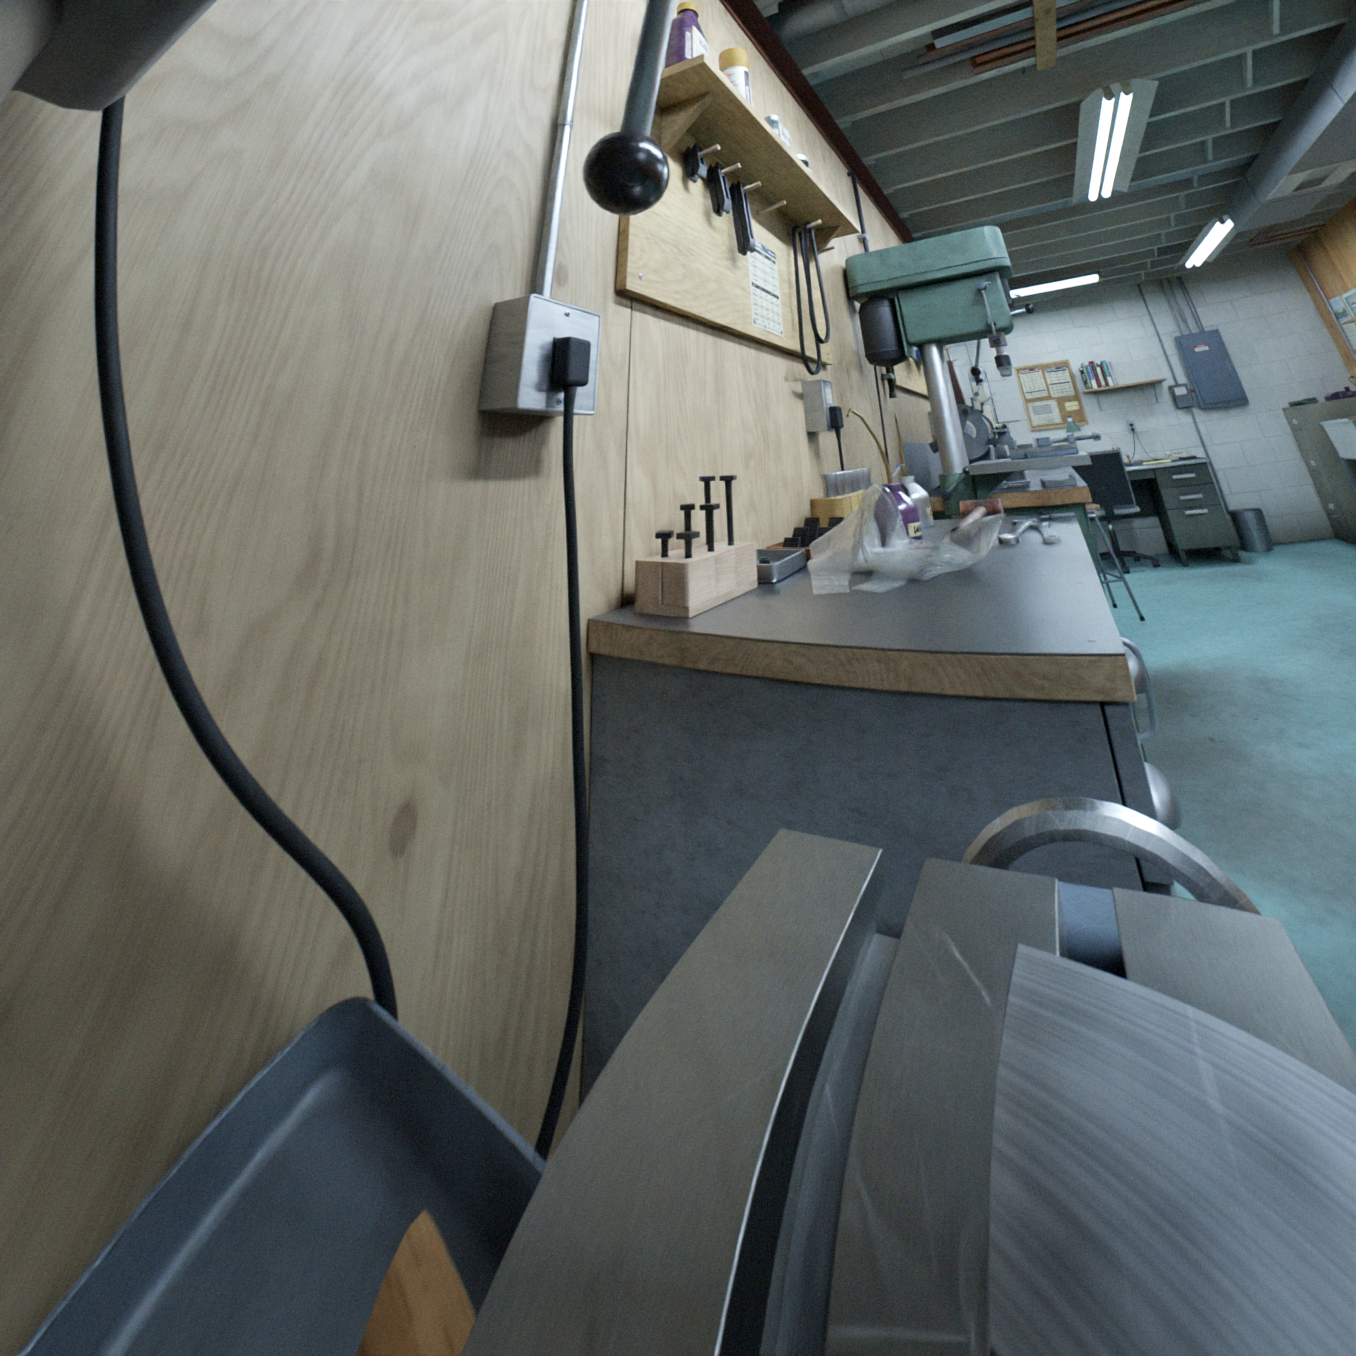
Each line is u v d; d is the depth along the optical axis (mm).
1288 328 4426
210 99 365
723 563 586
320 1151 213
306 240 400
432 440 442
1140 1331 51
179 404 301
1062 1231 55
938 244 1617
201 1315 187
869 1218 70
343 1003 244
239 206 365
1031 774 327
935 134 2530
